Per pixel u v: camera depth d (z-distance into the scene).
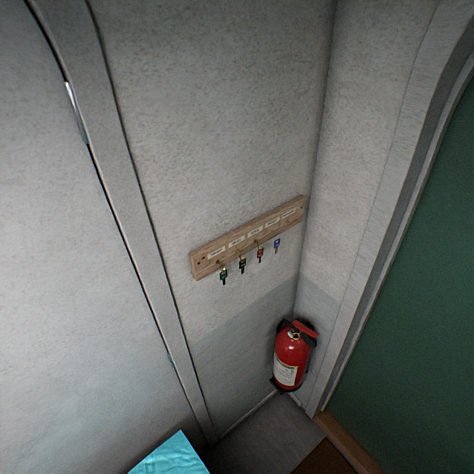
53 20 0.345
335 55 0.648
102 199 0.518
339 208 0.841
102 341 0.694
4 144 0.386
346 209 0.822
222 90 0.540
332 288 1.024
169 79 0.471
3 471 0.717
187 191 0.609
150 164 0.528
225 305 0.933
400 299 0.928
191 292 0.790
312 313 1.199
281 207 0.831
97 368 0.731
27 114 0.385
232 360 1.179
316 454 1.543
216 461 1.540
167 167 0.552
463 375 0.848
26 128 0.392
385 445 1.359
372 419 1.355
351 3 0.571
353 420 1.507
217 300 0.889
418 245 0.798
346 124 0.708
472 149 0.595
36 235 0.475
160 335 0.823
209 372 1.106
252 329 1.148
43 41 0.361
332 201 0.851
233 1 0.464
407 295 0.899
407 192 0.693
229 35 0.491
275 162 0.732
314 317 1.200
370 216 0.758
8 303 0.501
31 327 0.553
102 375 0.756
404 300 0.917
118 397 0.850
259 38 0.529
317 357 1.324
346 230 0.856
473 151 0.595
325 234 0.934
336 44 0.633
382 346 1.090
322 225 0.927
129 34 0.400
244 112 0.597
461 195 0.650
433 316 0.850
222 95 0.546
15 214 0.438
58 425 0.748
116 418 0.901
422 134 0.579
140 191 0.534
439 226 0.726
